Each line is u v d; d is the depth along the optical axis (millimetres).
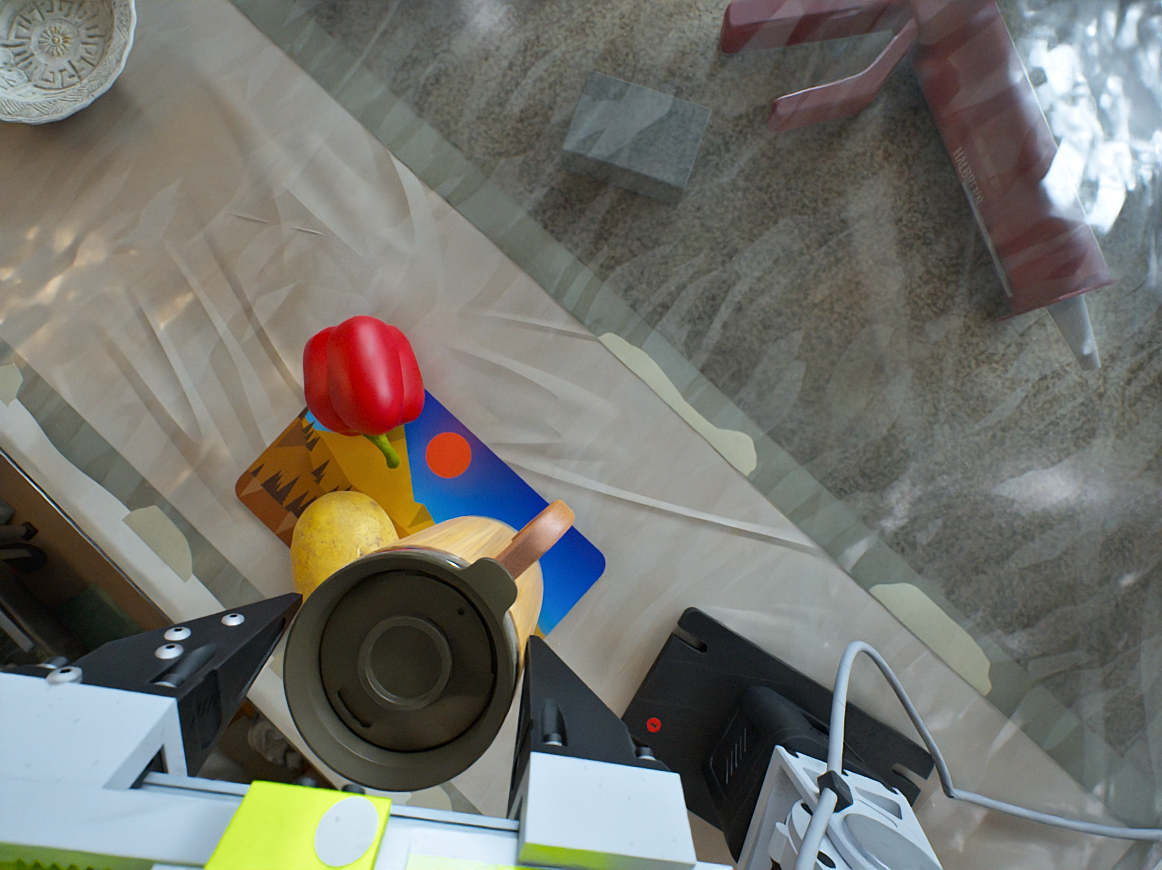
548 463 365
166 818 94
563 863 110
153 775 112
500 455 366
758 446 363
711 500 362
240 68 385
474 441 365
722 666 345
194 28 388
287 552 363
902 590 356
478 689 170
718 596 358
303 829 90
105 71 361
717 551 360
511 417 367
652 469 364
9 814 89
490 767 353
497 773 353
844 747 311
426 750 172
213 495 366
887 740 341
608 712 151
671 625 357
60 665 119
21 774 95
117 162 382
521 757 144
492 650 172
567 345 370
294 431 367
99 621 1267
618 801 119
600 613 358
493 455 364
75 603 1270
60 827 89
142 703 112
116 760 101
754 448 363
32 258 379
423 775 163
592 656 357
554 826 110
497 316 371
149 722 109
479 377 369
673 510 362
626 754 134
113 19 366
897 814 255
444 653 168
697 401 365
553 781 119
